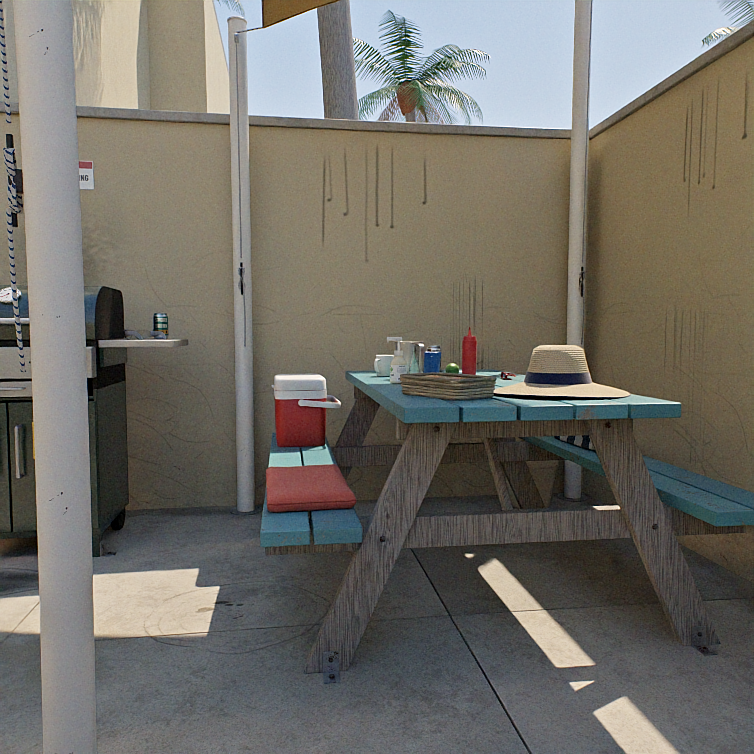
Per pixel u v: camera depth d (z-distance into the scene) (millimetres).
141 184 3275
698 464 2691
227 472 3436
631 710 1590
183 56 9419
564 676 1742
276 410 2682
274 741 1470
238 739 1478
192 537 2918
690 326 2732
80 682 1195
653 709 1596
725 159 2514
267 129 3344
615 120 3282
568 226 3611
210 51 10122
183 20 9387
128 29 8147
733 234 2471
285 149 3364
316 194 3402
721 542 2560
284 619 2084
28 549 2776
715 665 1806
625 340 3247
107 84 7108
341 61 6476
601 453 1833
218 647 1903
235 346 3259
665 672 1767
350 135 3406
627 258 3221
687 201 2746
